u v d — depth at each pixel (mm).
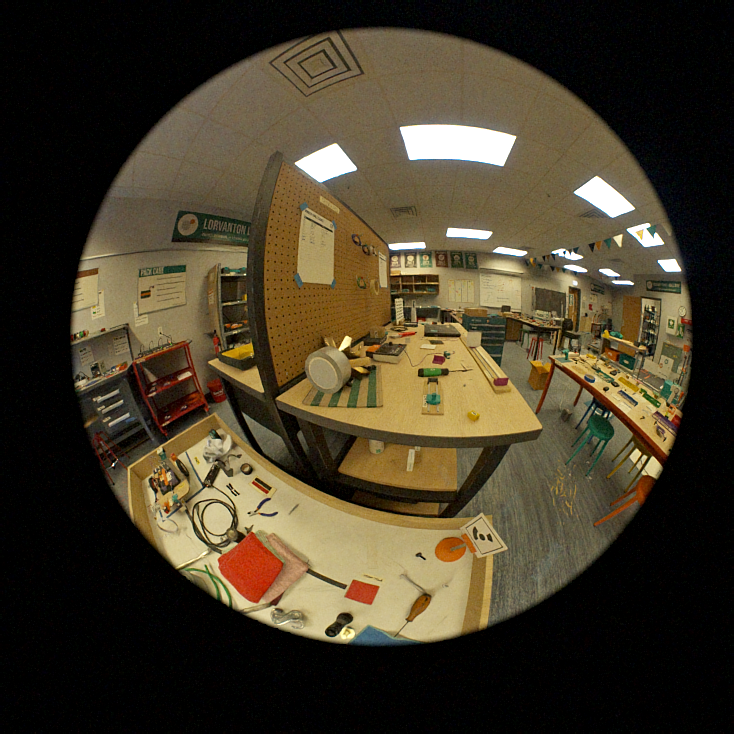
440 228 3404
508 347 3436
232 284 1837
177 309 960
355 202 2271
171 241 602
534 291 4479
